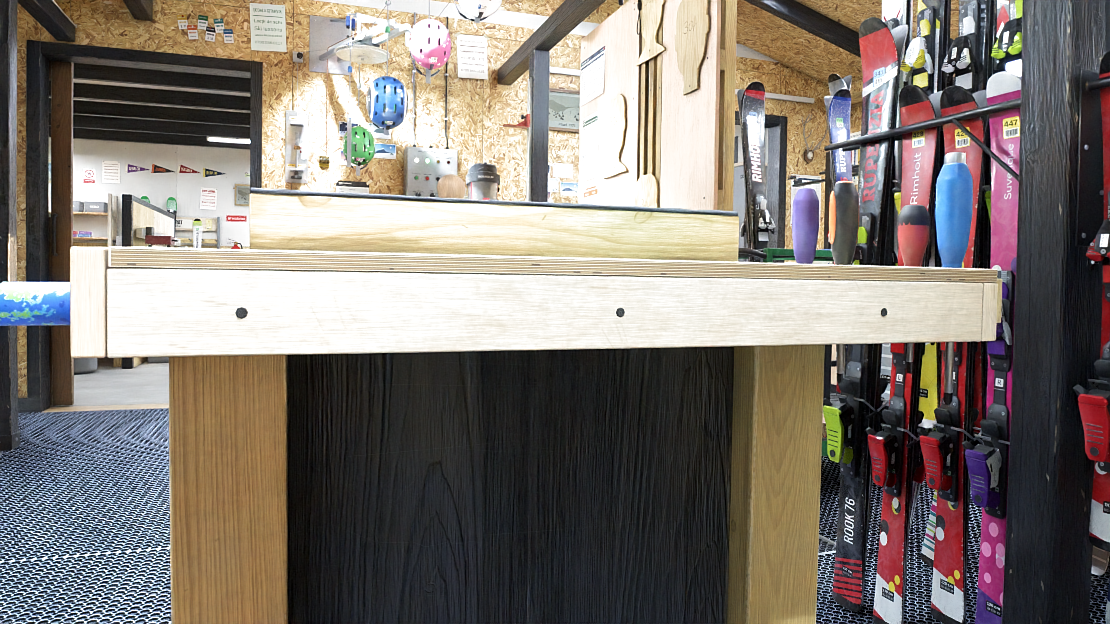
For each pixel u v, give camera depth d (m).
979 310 0.637
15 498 2.619
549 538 0.738
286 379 0.615
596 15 5.341
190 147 9.982
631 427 0.764
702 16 2.435
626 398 0.761
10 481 2.837
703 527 0.797
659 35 2.755
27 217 4.199
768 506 0.777
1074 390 1.329
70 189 4.412
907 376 1.699
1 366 3.309
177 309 0.427
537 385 0.728
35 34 4.185
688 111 2.547
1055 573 1.331
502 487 0.720
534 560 0.733
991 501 1.488
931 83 1.892
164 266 0.424
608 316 0.519
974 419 1.603
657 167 2.768
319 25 4.701
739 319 0.555
